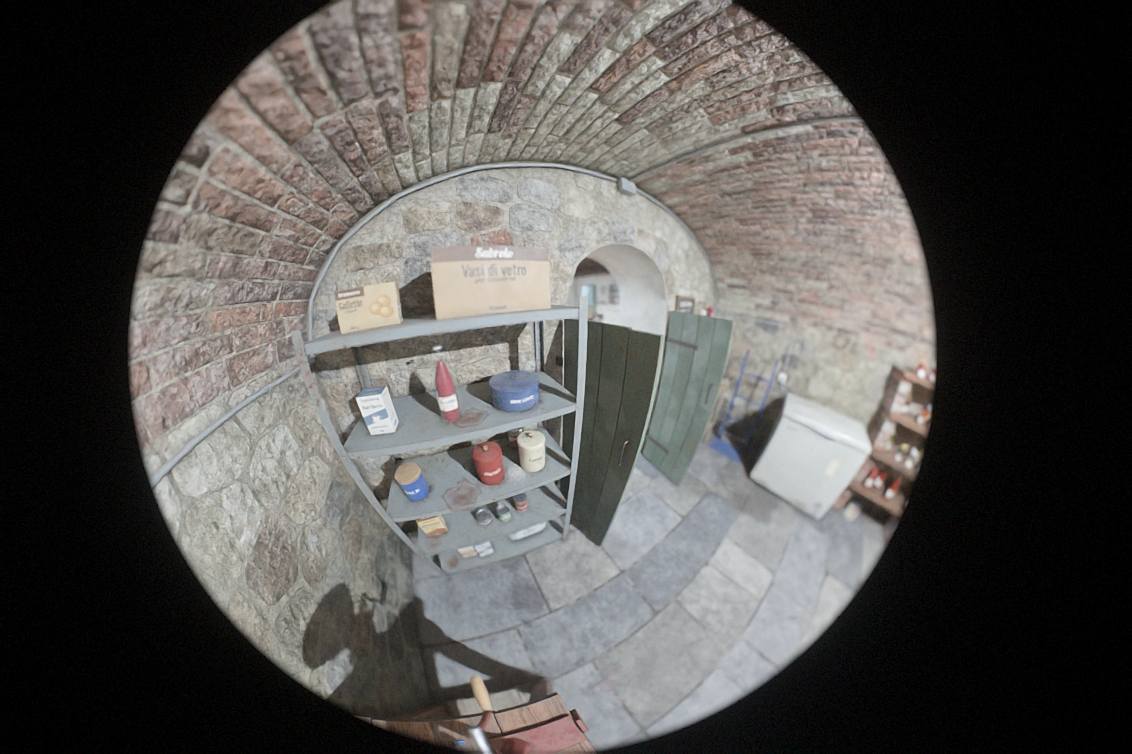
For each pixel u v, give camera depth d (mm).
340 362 681
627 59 178
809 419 702
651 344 619
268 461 265
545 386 903
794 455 773
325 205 354
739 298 1570
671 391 1496
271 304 342
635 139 568
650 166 770
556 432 1273
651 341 617
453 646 382
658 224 1193
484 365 962
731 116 248
